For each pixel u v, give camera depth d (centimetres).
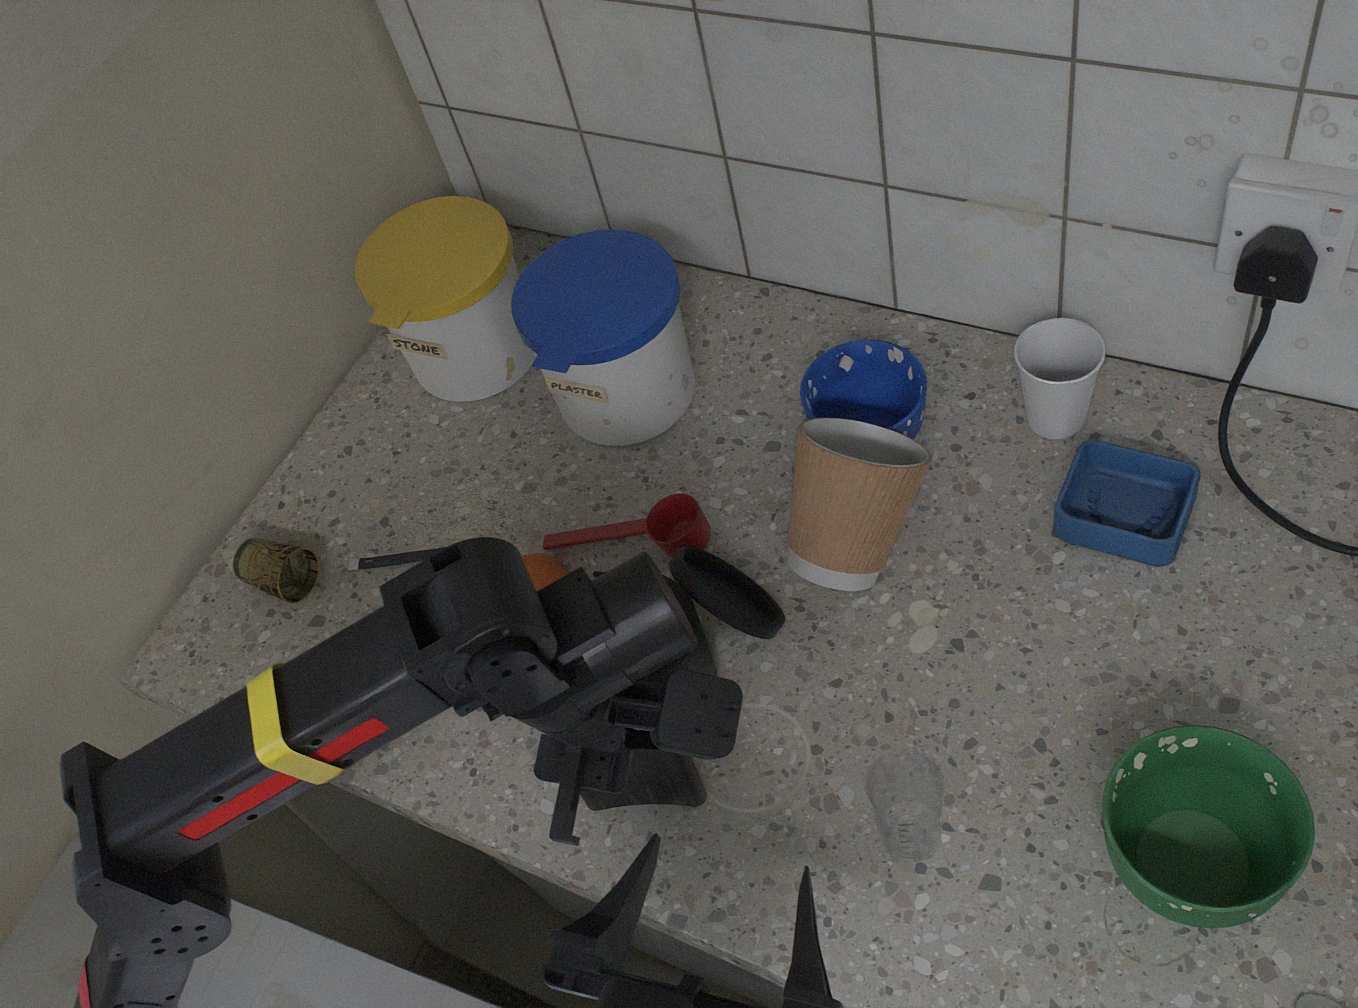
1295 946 87.5
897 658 105.0
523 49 120.6
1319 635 99.2
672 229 131.3
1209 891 89.9
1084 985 88.6
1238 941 88.3
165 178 110.4
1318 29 85.6
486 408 128.7
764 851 98.2
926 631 105.8
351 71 126.1
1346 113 89.3
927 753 100.0
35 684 112.8
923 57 101.3
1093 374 106.5
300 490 127.5
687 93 115.6
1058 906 91.9
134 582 119.5
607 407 117.6
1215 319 108.7
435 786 106.6
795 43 105.9
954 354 121.2
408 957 181.6
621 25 112.8
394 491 125.1
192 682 117.1
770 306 129.0
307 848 153.9
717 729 80.3
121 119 105.1
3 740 111.4
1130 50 92.9
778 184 119.4
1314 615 100.2
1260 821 89.8
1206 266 104.9
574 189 133.3
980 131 104.4
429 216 124.9
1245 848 90.9
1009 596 106.1
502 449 125.4
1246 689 98.0
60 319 105.1
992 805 96.8
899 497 101.5
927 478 114.1
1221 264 99.5
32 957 111.9
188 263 115.0
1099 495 108.7
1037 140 102.6
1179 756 90.8
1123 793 91.1
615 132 123.8
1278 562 103.2
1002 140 104.1
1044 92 98.9
